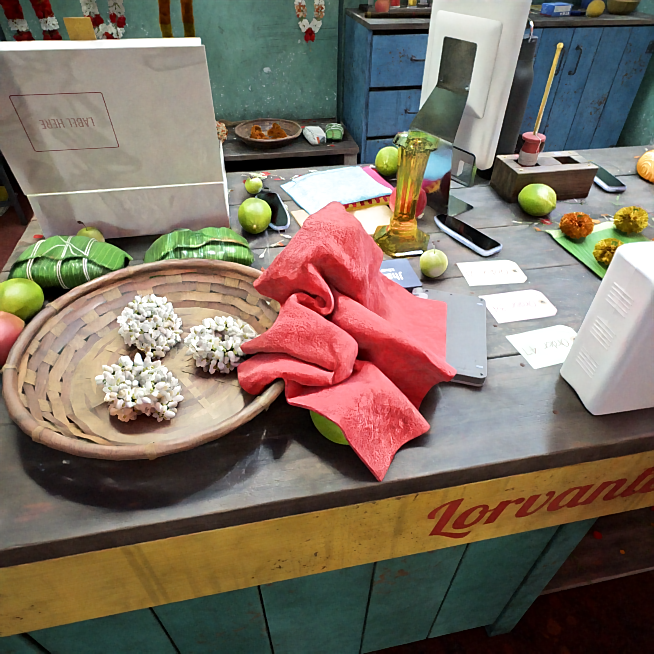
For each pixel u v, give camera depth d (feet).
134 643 2.146
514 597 2.800
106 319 2.017
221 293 2.147
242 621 2.231
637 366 1.560
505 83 2.421
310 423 1.680
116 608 1.716
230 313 2.112
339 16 7.445
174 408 1.659
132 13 7.382
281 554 1.697
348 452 1.594
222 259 2.275
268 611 2.210
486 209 2.961
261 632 2.374
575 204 3.031
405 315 2.019
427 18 7.124
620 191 3.155
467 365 1.834
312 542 1.684
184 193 2.543
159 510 1.429
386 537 1.776
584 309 2.201
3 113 2.076
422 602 2.561
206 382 1.793
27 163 2.263
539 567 2.514
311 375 1.537
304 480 1.512
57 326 1.872
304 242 1.646
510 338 2.030
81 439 1.619
